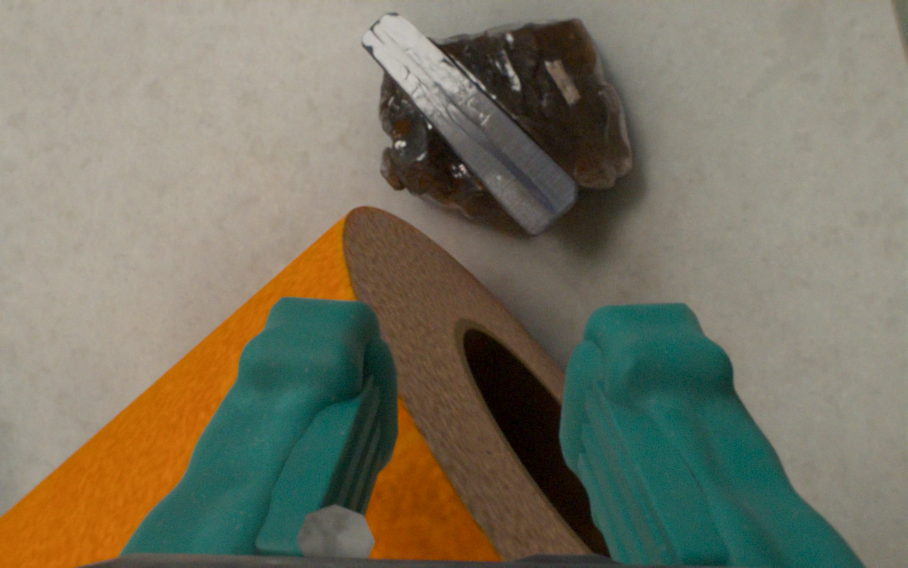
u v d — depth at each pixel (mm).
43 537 157
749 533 70
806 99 241
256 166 284
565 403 100
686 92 249
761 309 247
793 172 243
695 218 250
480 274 267
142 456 149
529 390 222
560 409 222
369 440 93
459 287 215
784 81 242
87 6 296
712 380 88
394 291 157
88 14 296
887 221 238
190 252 292
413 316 157
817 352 244
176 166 291
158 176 293
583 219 258
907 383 239
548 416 223
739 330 249
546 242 262
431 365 144
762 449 83
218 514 73
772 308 247
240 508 72
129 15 292
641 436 83
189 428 144
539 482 223
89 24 296
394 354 131
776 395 248
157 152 293
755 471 81
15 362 312
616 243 256
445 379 145
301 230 281
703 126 248
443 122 227
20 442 314
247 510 72
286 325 92
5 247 310
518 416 224
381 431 99
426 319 163
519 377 220
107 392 304
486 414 152
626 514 82
